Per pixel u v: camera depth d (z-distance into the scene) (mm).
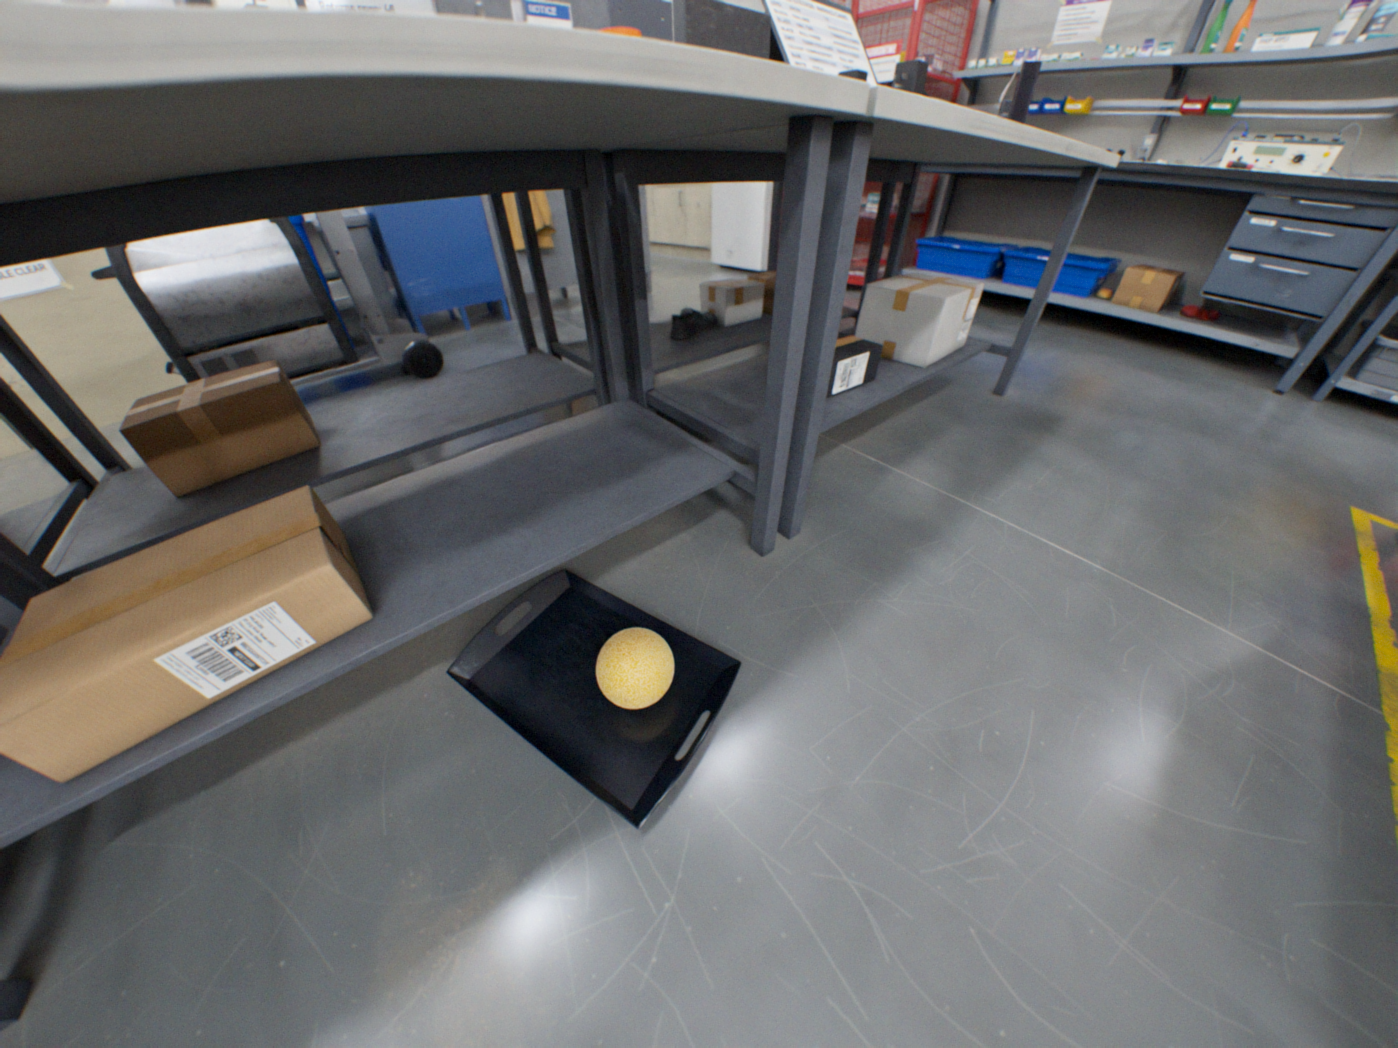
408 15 242
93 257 1564
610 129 609
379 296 2391
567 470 1007
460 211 2389
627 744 702
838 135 585
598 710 749
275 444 1069
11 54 159
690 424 1233
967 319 1551
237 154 458
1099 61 1999
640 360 1287
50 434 1002
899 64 583
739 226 3889
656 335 1835
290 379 1795
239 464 1031
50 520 910
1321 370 1998
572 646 854
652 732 717
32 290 1480
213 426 960
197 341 1514
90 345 1682
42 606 528
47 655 462
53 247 510
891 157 1381
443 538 826
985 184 2902
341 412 1322
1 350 860
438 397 1381
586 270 1141
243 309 1566
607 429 1163
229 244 1453
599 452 1068
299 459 1093
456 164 785
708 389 1359
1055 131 2476
